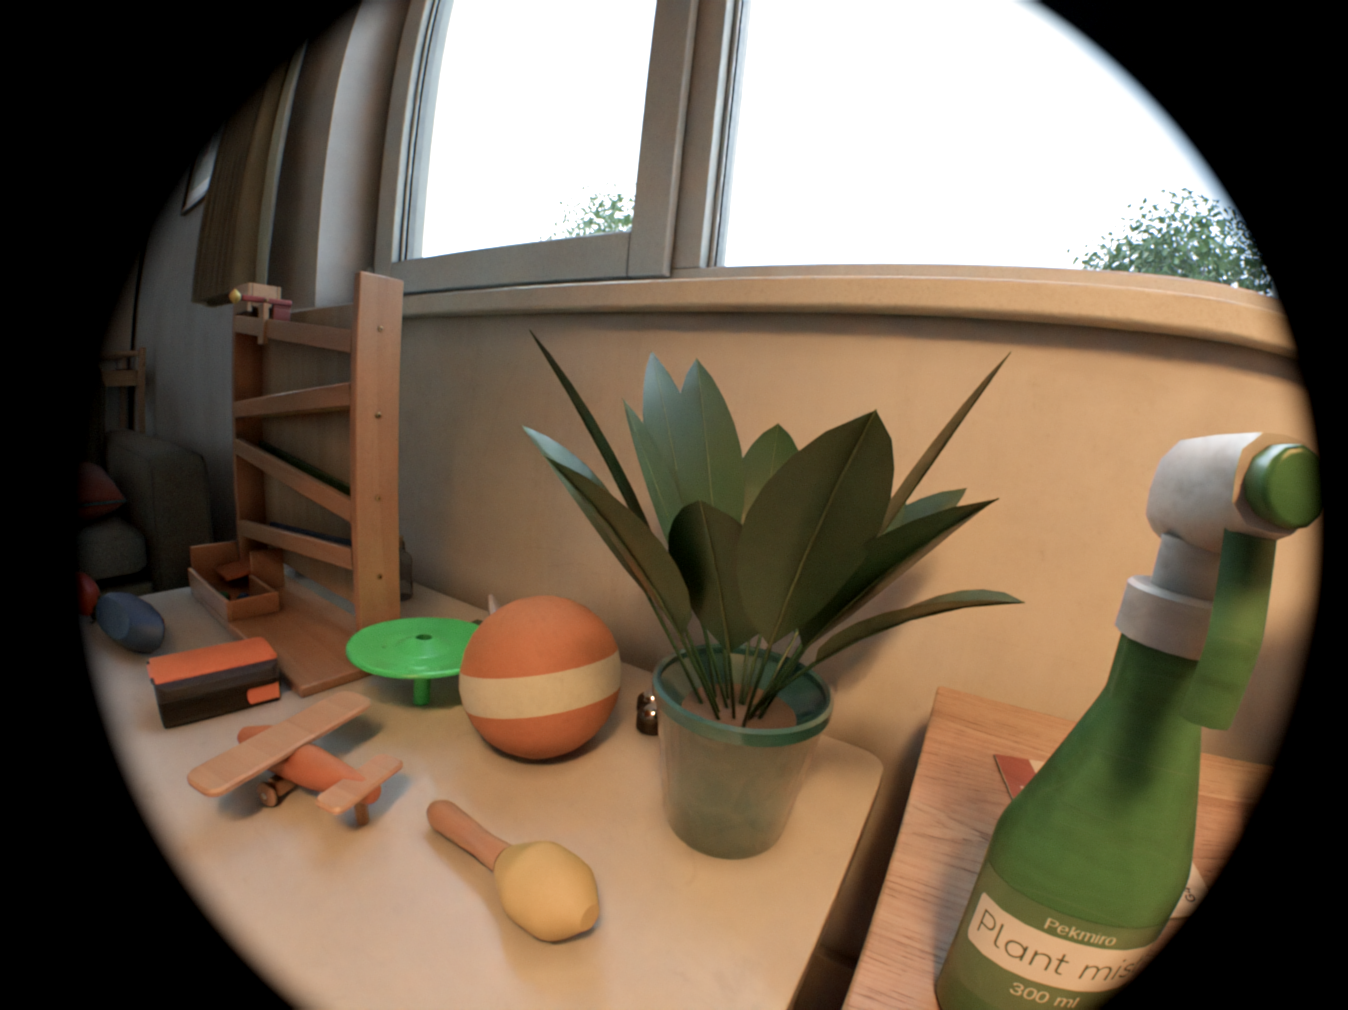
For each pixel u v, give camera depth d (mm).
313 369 660
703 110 710
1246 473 101
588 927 301
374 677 596
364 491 561
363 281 513
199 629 634
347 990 253
